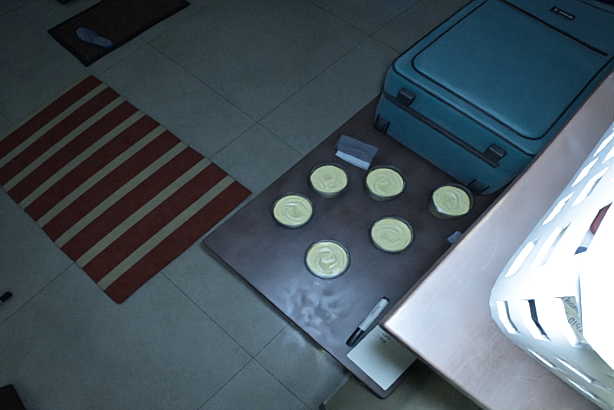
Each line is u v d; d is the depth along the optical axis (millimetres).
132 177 1688
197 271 1542
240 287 1518
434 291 189
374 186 860
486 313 185
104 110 1821
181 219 1614
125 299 1495
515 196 208
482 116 706
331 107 1835
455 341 180
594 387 134
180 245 1572
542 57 750
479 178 828
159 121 1807
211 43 1985
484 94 713
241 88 1877
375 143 945
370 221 869
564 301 179
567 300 179
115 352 1427
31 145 1754
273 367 1410
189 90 1873
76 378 1388
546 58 750
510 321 181
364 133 956
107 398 1363
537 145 683
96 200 1648
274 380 1393
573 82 728
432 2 2103
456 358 177
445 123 762
